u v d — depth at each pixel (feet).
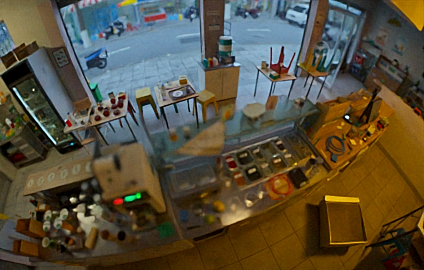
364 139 5.416
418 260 3.507
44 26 4.685
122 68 16.065
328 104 4.853
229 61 10.074
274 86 11.949
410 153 6.388
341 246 4.906
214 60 9.776
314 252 5.236
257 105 4.100
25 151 6.627
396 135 7.289
